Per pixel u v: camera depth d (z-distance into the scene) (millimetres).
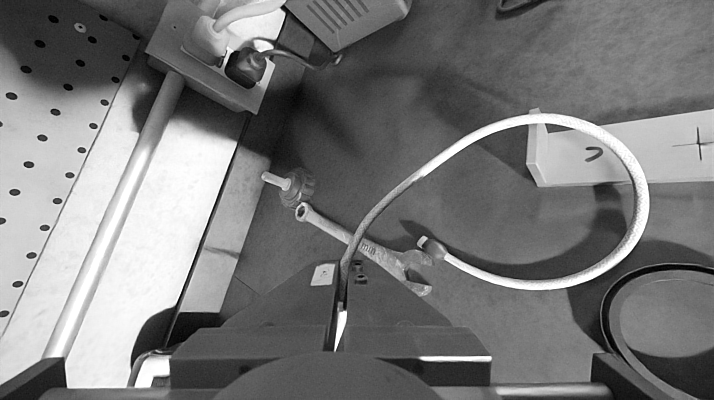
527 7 200
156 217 320
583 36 168
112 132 287
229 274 368
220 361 60
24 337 255
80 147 254
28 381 61
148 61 293
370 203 243
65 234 268
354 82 321
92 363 291
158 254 324
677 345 109
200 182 350
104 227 264
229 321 86
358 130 287
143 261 315
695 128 121
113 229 267
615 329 117
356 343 66
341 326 136
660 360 110
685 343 108
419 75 253
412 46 272
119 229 272
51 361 67
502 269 158
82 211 276
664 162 124
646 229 125
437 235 191
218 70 302
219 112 359
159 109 286
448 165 203
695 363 105
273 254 321
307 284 114
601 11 166
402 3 272
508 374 141
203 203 355
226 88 310
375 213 138
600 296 128
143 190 309
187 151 337
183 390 60
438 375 62
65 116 245
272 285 303
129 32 271
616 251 125
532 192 160
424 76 248
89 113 256
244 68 287
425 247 183
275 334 69
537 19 192
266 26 394
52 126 240
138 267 312
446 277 178
